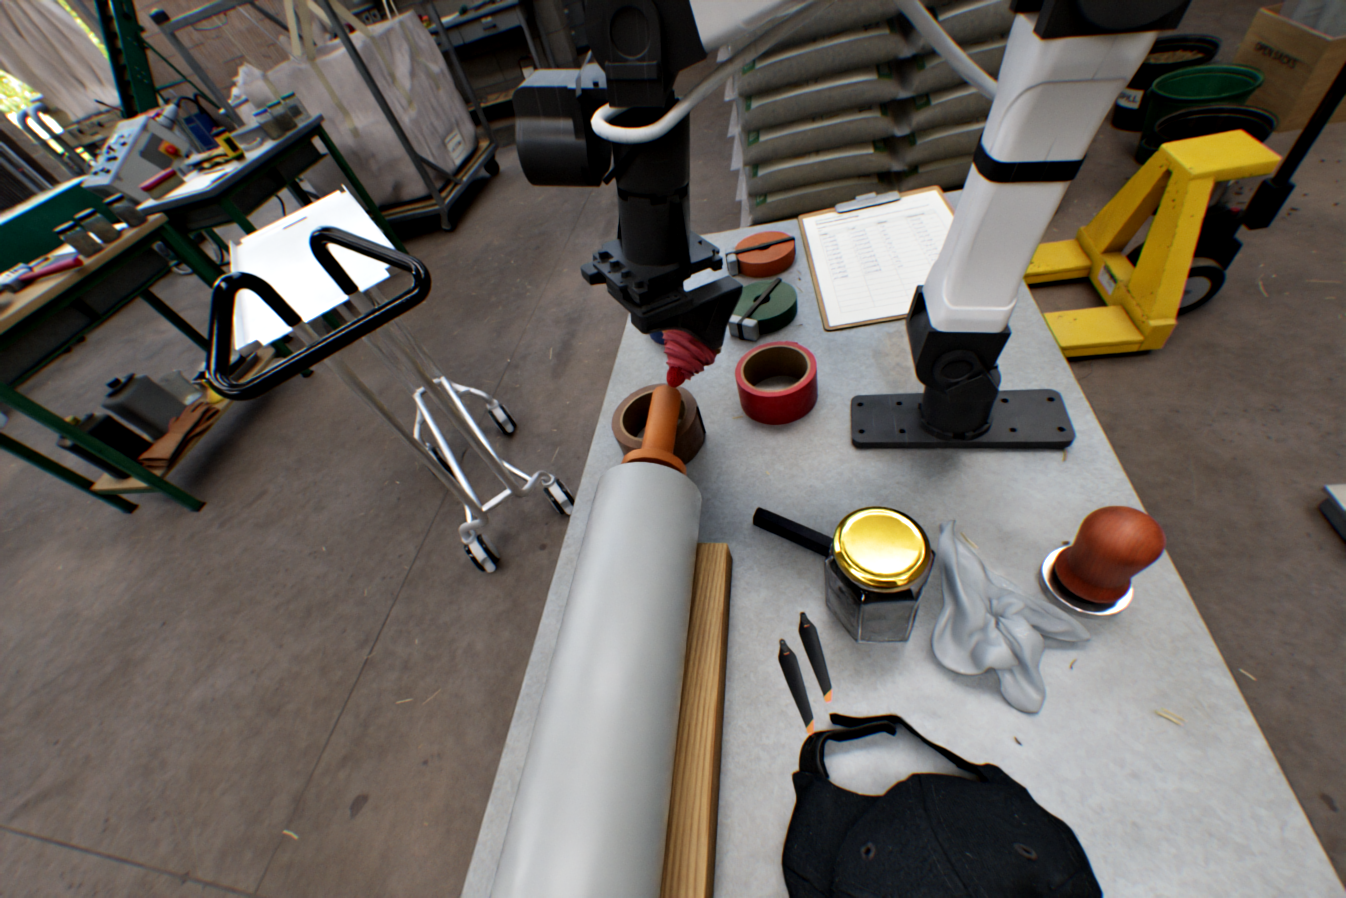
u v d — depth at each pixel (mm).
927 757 366
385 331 1020
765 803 373
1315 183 1765
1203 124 1794
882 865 278
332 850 1211
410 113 3195
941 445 519
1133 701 356
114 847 1353
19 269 1967
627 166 361
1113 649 378
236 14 6730
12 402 1716
